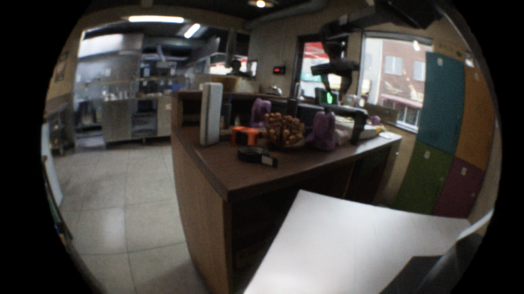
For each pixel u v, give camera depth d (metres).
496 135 0.400
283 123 0.468
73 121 1.704
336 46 0.412
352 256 0.176
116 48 2.476
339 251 0.186
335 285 0.136
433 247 0.158
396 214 0.260
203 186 0.378
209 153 0.406
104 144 2.314
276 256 0.176
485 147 0.578
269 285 0.136
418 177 1.198
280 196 0.968
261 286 0.134
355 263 0.164
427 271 0.112
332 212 0.269
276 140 0.507
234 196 0.287
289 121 0.479
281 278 0.146
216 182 0.310
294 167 0.397
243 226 0.660
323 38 0.414
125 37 2.523
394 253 0.170
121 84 3.436
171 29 3.463
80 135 2.392
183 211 0.696
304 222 0.241
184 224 0.763
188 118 0.685
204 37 4.592
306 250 0.188
